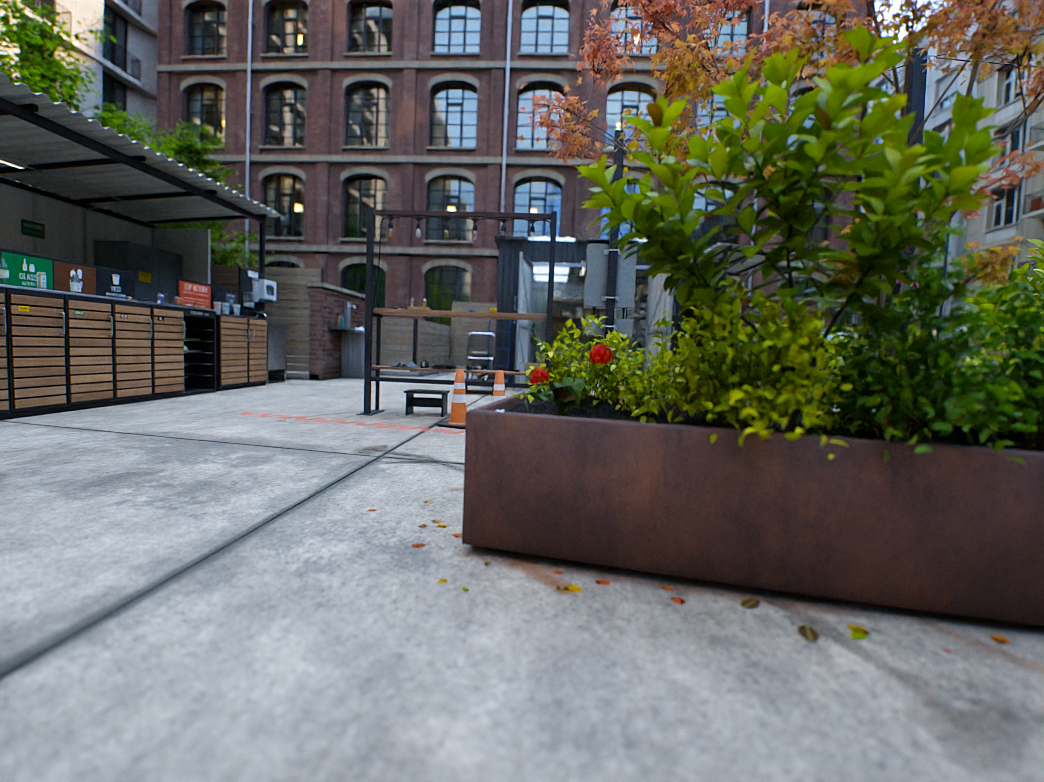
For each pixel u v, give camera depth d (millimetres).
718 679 894
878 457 1114
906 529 1108
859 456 1125
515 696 832
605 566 1362
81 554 1275
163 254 6630
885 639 1037
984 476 1060
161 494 1799
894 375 1143
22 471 1991
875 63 1135
